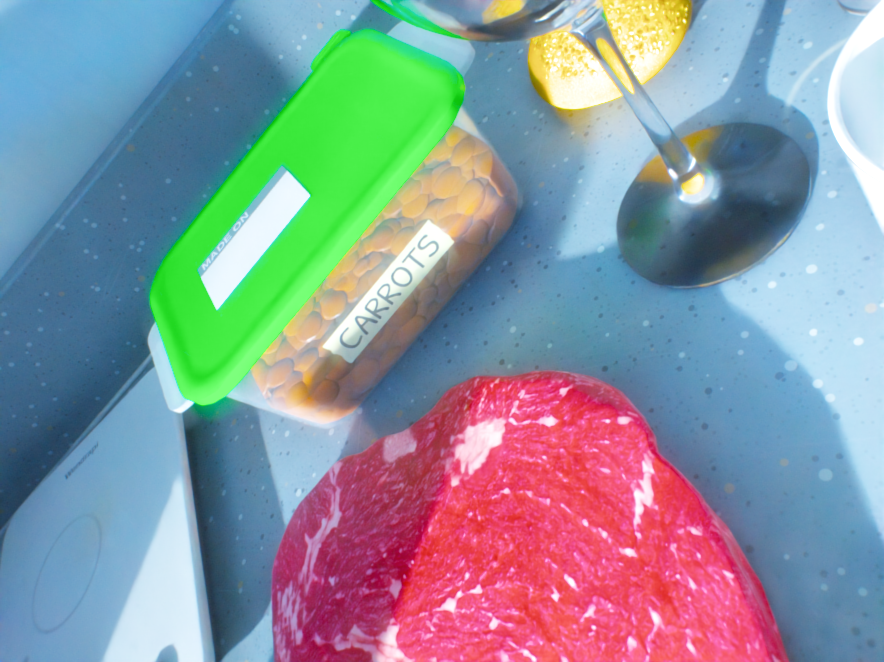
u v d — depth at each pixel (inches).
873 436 7.55
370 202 10.23
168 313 12.74
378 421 12.41
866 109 7.80
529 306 11.44
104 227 16.70
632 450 8.45
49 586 15.45
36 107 15.68
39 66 15.30
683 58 11.83
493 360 11.39
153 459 15.16
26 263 16.38
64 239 16.45
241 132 16.94
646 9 11.30
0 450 18.51
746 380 8.68
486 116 14.56
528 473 9.17
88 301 17.46
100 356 18.36
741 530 7.93
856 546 7.19
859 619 6.90
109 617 13.51
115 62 15.89
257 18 15.78
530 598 8.31
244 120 16.82
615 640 7.54
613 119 12.20
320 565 10.76
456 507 9.62
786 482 7.87
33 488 19.53
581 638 7.76
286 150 12.80
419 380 12.24
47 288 16.86
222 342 11.08
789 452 7.99
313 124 12.60
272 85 16.68
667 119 11.43
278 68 16.54
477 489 9.55
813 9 10.61
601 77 11.70
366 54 12.55
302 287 10.36
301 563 11.04
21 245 17.04
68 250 16.62
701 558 7.38
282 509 12.93
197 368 11.19
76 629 14.02
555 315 11.02
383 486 10.69
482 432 9.95
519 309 11.55
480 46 15.92
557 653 7.85
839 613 7.03
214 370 10.84
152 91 16.15
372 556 10.11
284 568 11.25
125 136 15.92
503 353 11.33
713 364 9.04
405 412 12.10
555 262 11.52
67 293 17.13
